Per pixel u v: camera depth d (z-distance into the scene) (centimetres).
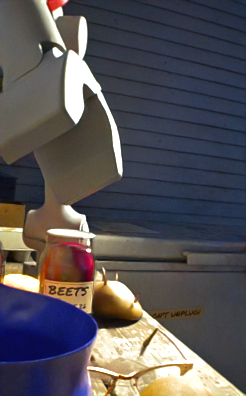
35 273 71.7
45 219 70.8
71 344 22.8
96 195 175.4
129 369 41.1
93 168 34.0
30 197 165.2
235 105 197.6
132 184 180.8
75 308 23.2
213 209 196.4
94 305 54.9
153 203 185.0
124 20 174.8
